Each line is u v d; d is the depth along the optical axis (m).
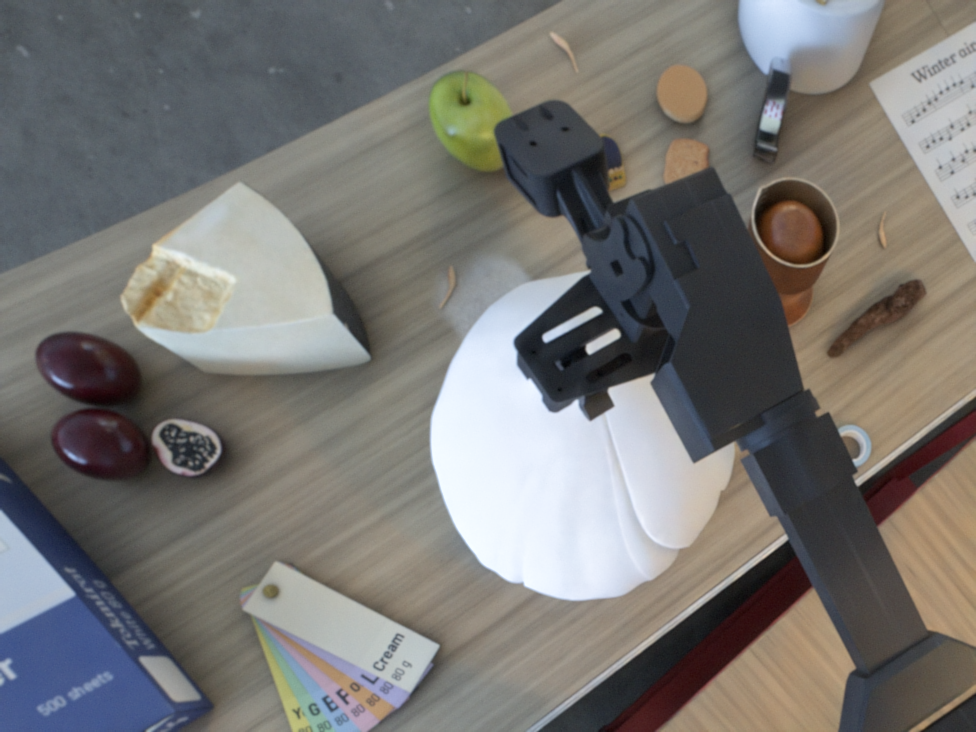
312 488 0.727
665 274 0.331
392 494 0.742
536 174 0.384
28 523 0.644
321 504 0.728
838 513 0.371
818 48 0.799
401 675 0.721
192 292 0.638
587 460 0.596
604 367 0.445
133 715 0.635
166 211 0.715
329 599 0.712
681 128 0.827
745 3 0.813
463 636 0.749
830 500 0.369
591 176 0.401
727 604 1.716
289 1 1.590
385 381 0.747
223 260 0.636
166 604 0.696
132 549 0.693
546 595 0.768
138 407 0.701
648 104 0.821
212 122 1.545
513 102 0.790
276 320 0.639
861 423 0.854
